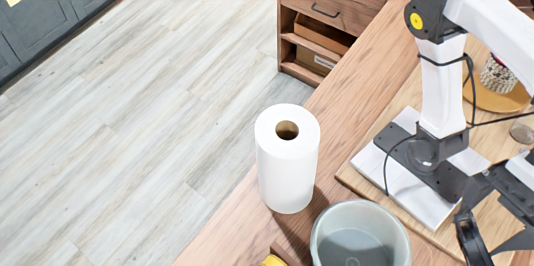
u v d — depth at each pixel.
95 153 1.977
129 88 2.207
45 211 1.819
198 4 2.567
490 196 0.826
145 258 1.631
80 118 2.124
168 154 1.918
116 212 1.772
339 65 1.125
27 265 1.670
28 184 1.918
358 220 0.819
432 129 0.755
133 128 2.038
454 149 0.761
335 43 1.776
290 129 0.795
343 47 1.758
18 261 1.686
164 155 1.918
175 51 2.335
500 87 0.950
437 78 0.709
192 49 2.326
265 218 0.889
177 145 1.942
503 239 0.772
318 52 1.836
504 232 0.779
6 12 2.103
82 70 2.341
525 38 0.522
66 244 1.710
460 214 0.600
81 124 2.099
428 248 0.796
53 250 1.699
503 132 0.911
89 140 2.030
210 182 1.801
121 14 2.608
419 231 0.808
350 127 1.000
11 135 2.115
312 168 0.783
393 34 1.169
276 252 0.762
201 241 0.877
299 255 0.829
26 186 1.913
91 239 1.710
